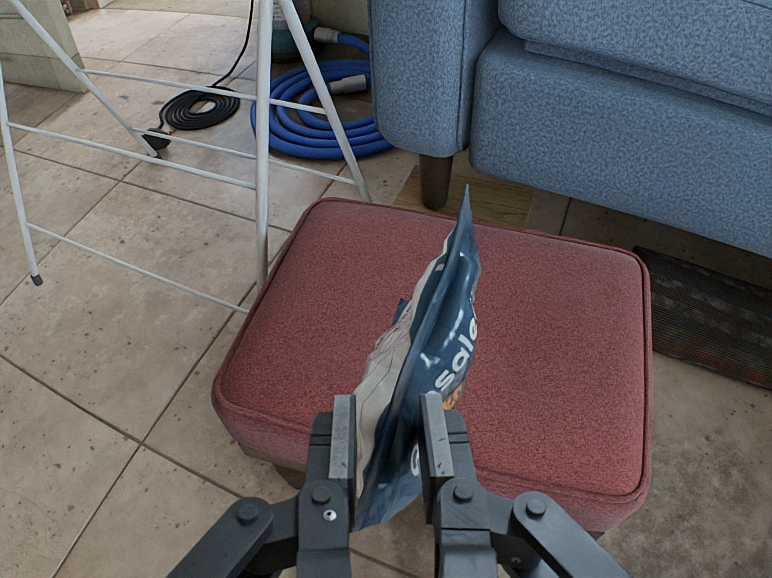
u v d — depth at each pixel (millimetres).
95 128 1253
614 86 501
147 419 746
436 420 161
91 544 626
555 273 529
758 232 532
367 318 502
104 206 1054
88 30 1691
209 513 658
